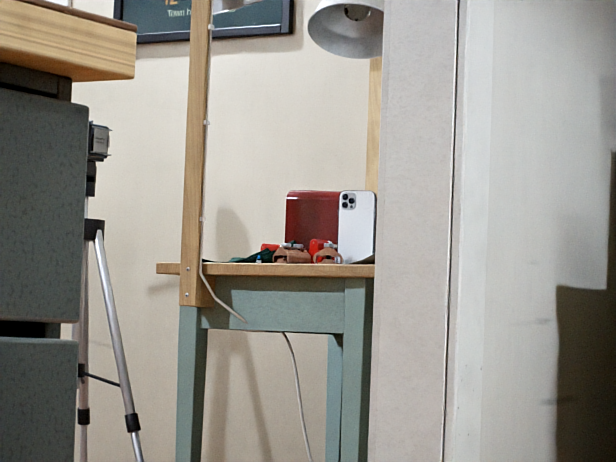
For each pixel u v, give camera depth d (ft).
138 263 14.223
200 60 11.159
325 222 11.505
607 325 11.608
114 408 14.255
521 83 10.449
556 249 10.893
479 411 9.853
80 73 3.797
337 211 11.477
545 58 10.743
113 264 14.349
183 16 14.120
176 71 14.154
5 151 3.589
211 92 13.970
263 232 13.643
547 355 10.789
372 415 9.846
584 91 11.261
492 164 10.118
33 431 3.668
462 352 9.669
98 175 14.483
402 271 9.786
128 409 12.542
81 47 3.704
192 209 11.117
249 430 13.595
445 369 9.630
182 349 11.303
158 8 14.251
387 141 9.884
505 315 10.277
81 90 14.630
